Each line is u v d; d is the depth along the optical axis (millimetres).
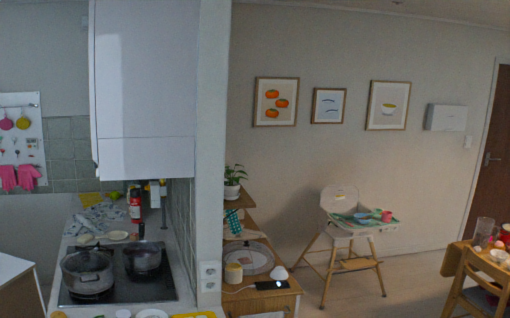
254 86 3096
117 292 1887
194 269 1800
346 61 3193
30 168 2835
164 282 1997
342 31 3102
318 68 3161
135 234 2394
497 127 3774
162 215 2540
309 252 3539
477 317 2469
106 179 1544
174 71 1469
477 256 2408
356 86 3284
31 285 2079
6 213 2964
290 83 3131
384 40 3205
